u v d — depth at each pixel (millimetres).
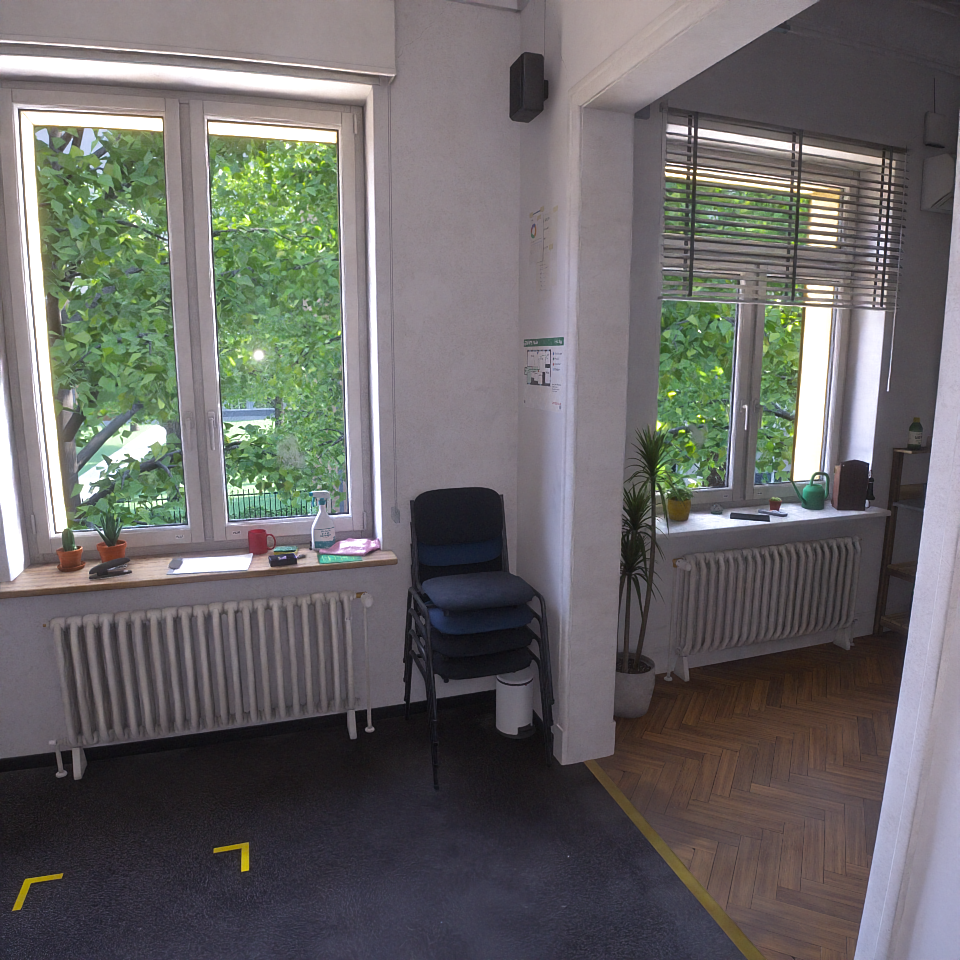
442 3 2731
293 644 2852
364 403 3157
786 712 3222
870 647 3939
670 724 3134
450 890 2132
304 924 1986
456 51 2784
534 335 2909
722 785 2667
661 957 1867
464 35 2782
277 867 2221
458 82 2809
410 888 2139
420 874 2201
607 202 2453
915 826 1232
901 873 1251
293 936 1940
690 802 2565
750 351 3784
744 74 3221
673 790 2642
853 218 3516
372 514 3266
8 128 2507
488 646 2712
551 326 2738
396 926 1985
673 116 3141
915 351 3871
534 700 3144
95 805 2508
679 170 3150
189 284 2836
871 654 3844
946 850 1182
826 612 3820
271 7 2445
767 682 3531
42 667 2682
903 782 1252
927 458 4048
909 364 3872
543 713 2827
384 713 3188
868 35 3386
